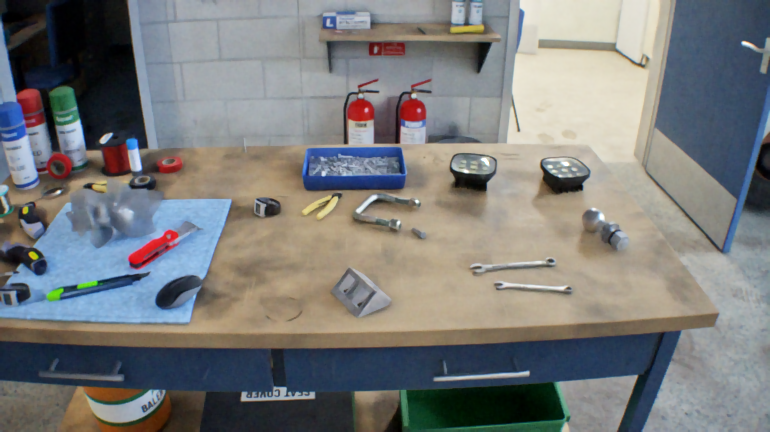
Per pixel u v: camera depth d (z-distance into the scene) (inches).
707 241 110.57
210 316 38.60
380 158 58.88
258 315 38.83
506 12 119.75
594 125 163.66
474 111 130.31
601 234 46.00
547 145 63.81
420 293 41.13
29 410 71.57
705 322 39.06
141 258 42.47
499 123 131.77
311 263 44.15
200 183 55.27
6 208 49.54
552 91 189.19
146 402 57.28
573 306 39.78
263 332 37.40
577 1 229.94
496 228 48.69
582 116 169.70
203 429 54.44
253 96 126.36
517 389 65.60
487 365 41.14
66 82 149.02
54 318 37.36
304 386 41.35
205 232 47.34
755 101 93.99
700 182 113.66
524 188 54.92
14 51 163.69
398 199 51.58
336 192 53.10
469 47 123.19
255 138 131.08
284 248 45.86
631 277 42.64
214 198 52.73
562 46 238.92
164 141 130.26
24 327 36.67
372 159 58.57
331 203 51.21
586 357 41.37
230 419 55.76
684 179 119.85
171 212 50.07
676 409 73.59
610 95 187.95
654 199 125.70
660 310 39.17
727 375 78.45
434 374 39.37
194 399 64.70
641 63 226.01
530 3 220.13
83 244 45.42
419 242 46.79
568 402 75.85
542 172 57.94
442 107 129.56
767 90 90.30
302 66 123.69
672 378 78.75
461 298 40.65
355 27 115.02
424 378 41.45
